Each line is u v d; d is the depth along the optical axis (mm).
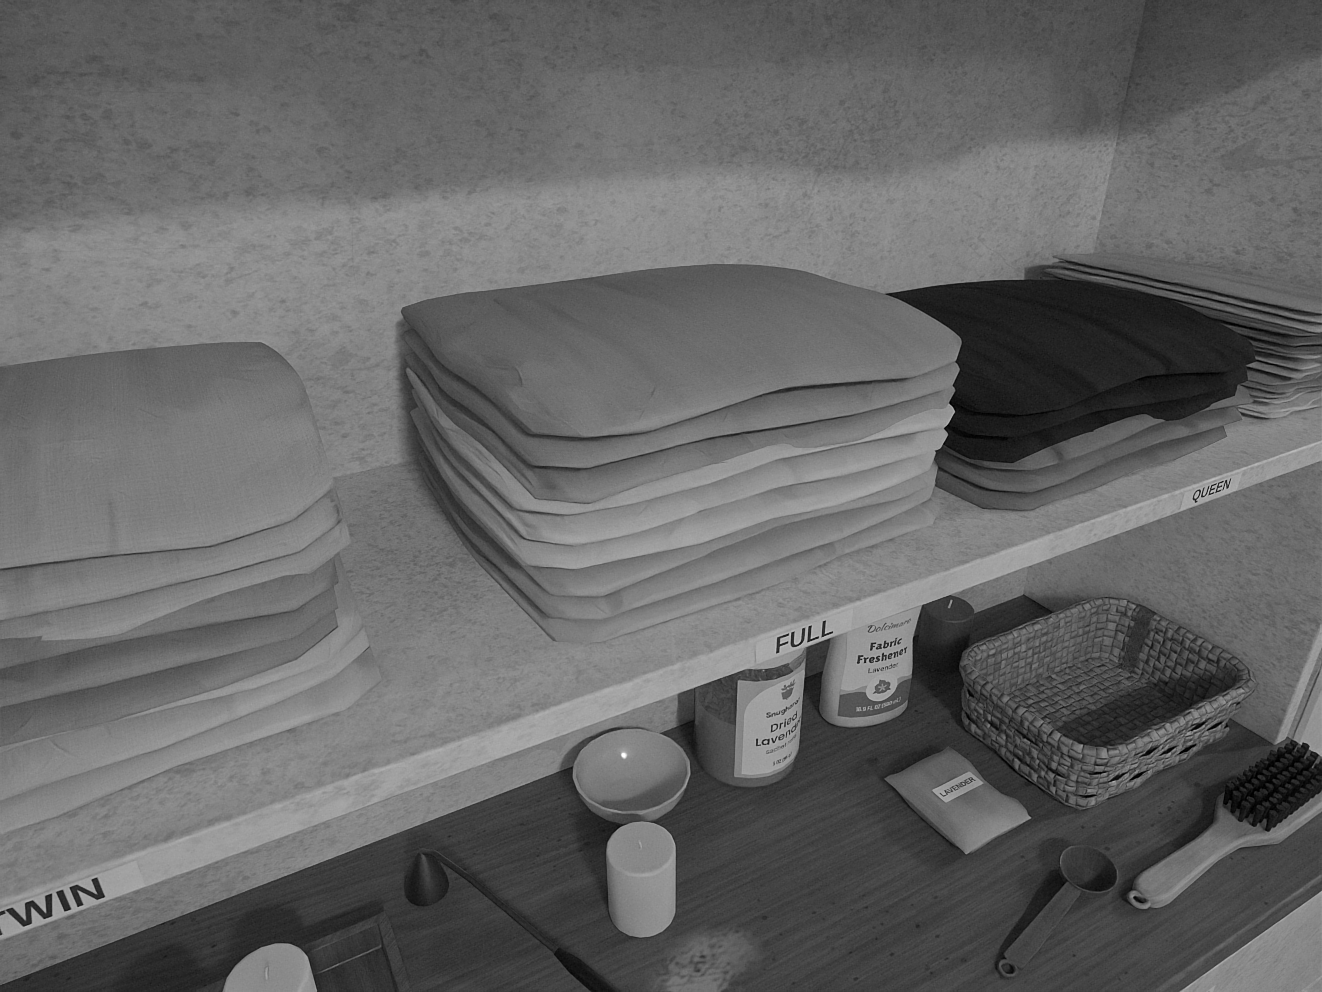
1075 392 539
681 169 646
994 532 535
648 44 599
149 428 362
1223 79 754
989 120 763
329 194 542
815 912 688
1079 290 699
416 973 646
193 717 358
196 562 329
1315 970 826
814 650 928
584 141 604
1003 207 811
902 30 688
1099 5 771
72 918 648
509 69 563
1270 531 803
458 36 542
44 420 363
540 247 618
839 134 698
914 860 730
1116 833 753
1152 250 840
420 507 570
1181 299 707
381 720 392
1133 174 840
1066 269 809
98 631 319
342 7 508
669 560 435
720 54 626
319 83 517
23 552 303
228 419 372
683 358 441
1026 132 789
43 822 343
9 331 493
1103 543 958
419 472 615
